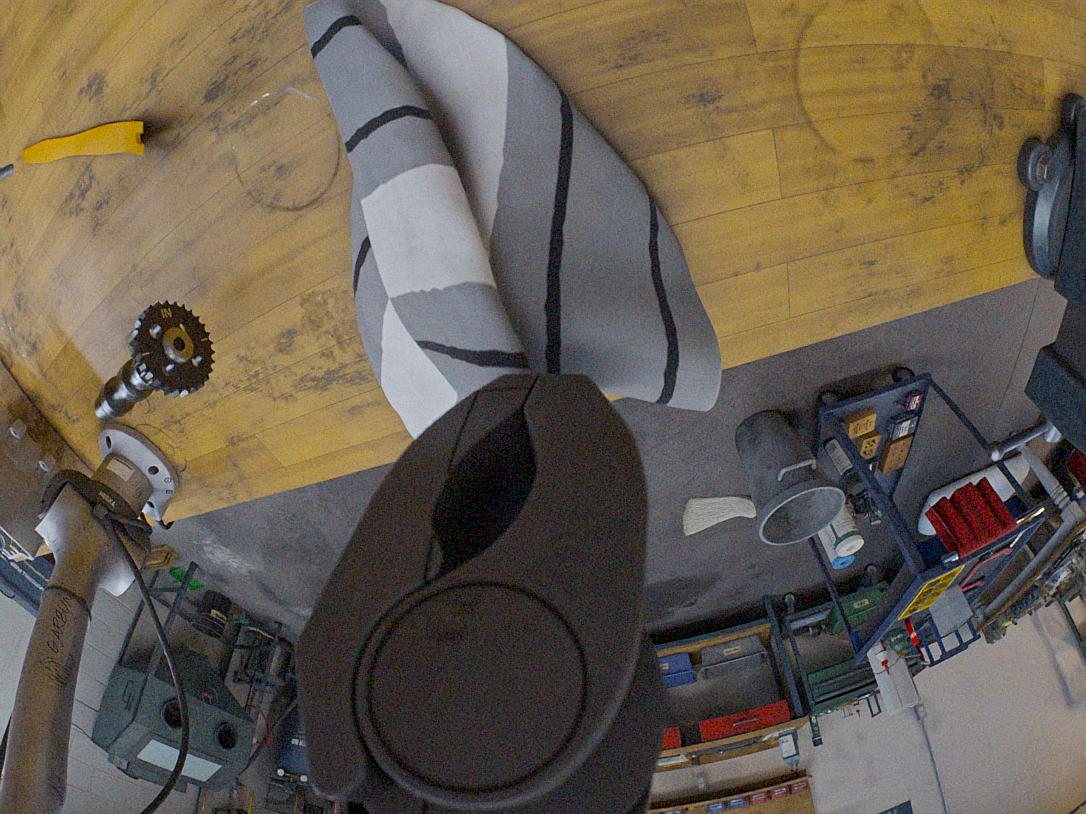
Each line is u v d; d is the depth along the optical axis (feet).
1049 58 0.366
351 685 0.207
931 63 0.485
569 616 0.230
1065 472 6.185
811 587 8.490
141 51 0.428
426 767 0.170
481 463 0.376
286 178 0.657
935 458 5.837
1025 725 4.356
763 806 6.162
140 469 1.047
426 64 0.552
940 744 5.359
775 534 4.524
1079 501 5.633
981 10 0.368
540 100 0.541
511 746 0.177
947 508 2.782
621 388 0.658
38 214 0.564
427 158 0.508
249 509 6.084
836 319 0.876
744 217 0.737
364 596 0.251
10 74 0.306
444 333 0.585
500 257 0.561
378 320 0.762
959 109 0.531
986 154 0.578
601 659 0.209
